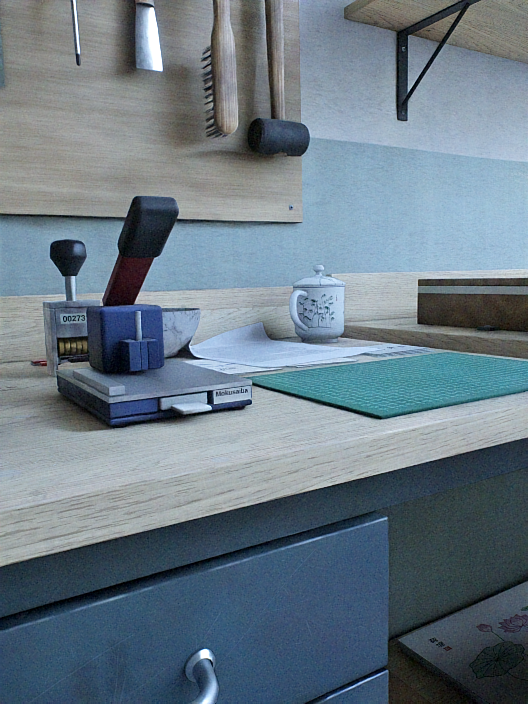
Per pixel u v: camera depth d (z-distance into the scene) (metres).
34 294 0.863
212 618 0.389
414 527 1.305
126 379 0.521
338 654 0.448
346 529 0.442
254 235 1.037
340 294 0.969
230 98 0.906
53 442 0.415
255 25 0.985
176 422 0.463
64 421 0.476
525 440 0.548
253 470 0.369
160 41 0.907
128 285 0.566
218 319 0.992
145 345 0.544
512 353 0.789
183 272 0.976
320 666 0.440
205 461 0.363
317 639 0.436
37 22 0.818
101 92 0.870
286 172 1.041
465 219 1.298
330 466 0.400
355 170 1.135
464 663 1.140
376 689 0.472
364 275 1.141
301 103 1.061
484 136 1.304
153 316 0.571
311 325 0.964
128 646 0.361
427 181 1.231
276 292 1.045
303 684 0.434
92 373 0.513
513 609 1.318
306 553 0.424
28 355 0.845
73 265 0.698
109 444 0.406
